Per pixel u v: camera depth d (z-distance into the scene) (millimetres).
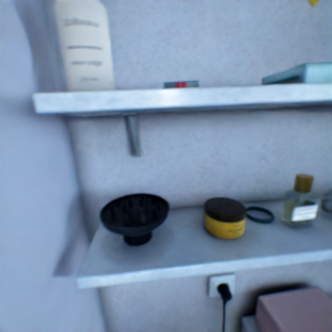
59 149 335
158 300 541
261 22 361
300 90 217
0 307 186
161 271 274
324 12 366
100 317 502
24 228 229
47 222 280
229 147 428
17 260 213
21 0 255
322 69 253
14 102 227
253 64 382
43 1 315
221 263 280
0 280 188
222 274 533
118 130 394
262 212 418
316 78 256
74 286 356
